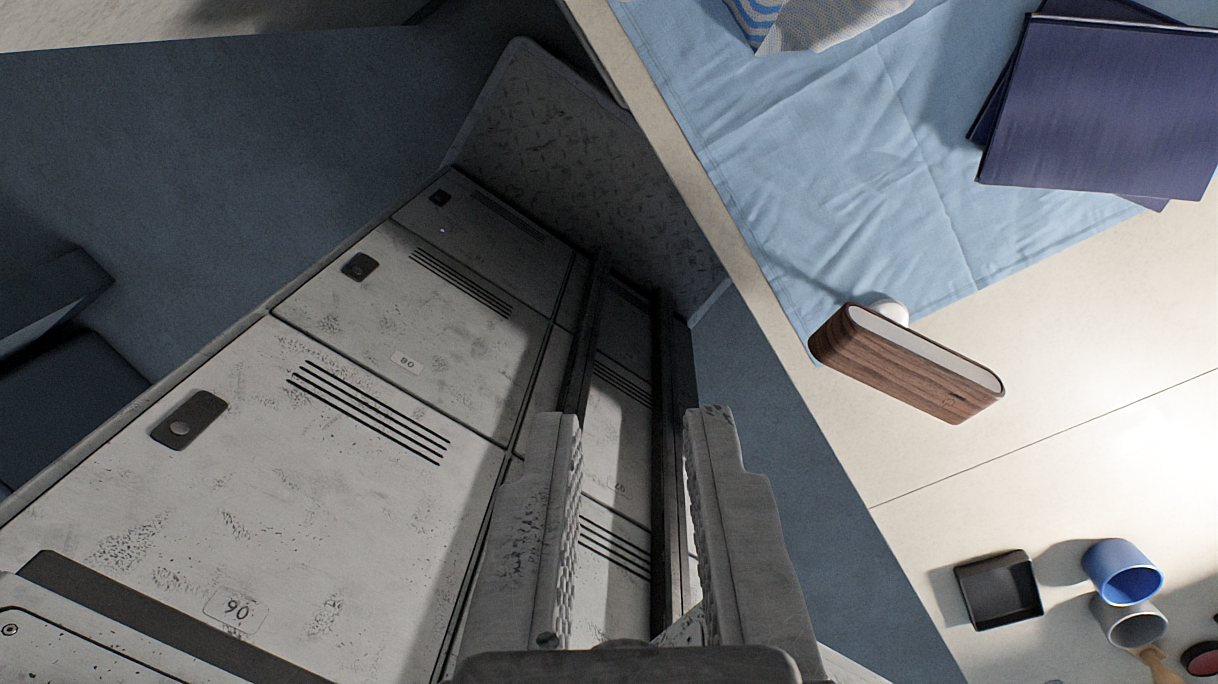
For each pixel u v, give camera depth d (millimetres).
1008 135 498
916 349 519
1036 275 575
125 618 285
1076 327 597
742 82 514
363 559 444
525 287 918
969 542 736
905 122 520
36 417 1345
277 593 391
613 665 55
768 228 571
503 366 732
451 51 1191
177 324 1530
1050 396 635
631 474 725
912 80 503
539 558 110
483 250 925
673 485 701
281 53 1212
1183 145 491
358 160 1304
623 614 555
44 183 1375
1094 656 818
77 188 1376
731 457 130
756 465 1612
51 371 1418
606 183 1130
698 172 553
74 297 1377
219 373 487
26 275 1307
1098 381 623
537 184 1139
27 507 345
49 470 366
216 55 1222
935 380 524
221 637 303
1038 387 631
